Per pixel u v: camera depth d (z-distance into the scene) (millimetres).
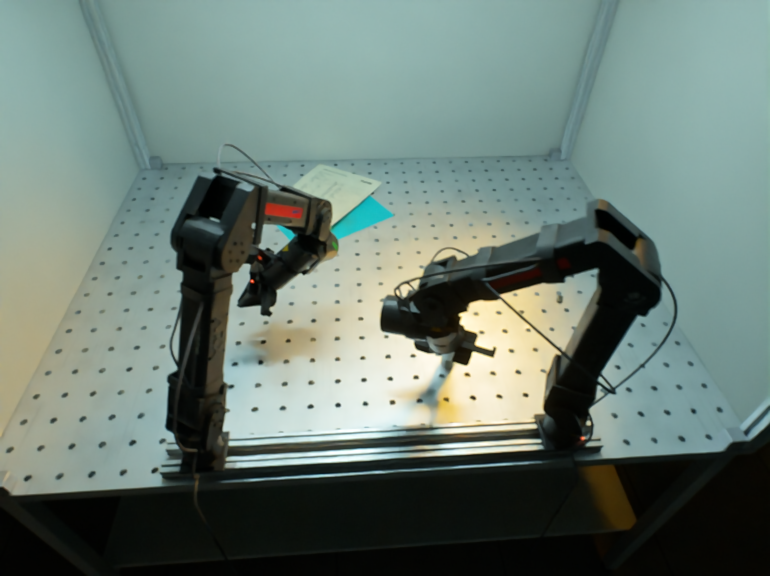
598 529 1222
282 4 1227
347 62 1335
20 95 943
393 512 1242
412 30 1291
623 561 1303
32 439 856
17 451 840
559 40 1335
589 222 575
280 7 1232
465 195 1410
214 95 1370
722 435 870
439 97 1420
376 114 1441
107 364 971
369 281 1152
